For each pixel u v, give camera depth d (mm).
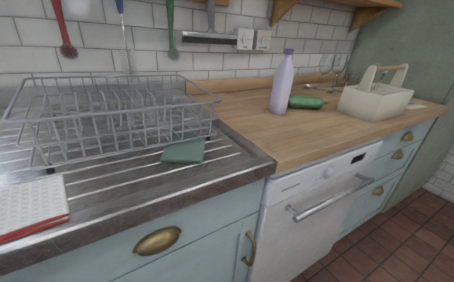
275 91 834
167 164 510
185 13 854
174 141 557
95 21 723
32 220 335
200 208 511
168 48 875
